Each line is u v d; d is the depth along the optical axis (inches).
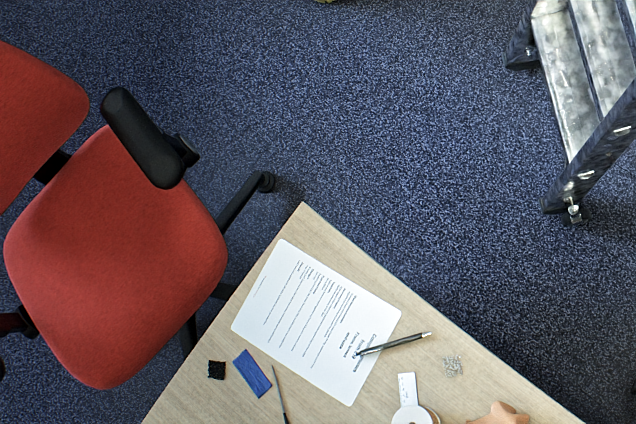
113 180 74.84
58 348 71.04
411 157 97.12
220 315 64.23
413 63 100.04
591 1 78.36
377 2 102.27
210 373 62.93
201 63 101.24
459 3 101.78
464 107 98.41
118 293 72.14
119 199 74.33
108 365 71.26
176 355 92.05
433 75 99.56
